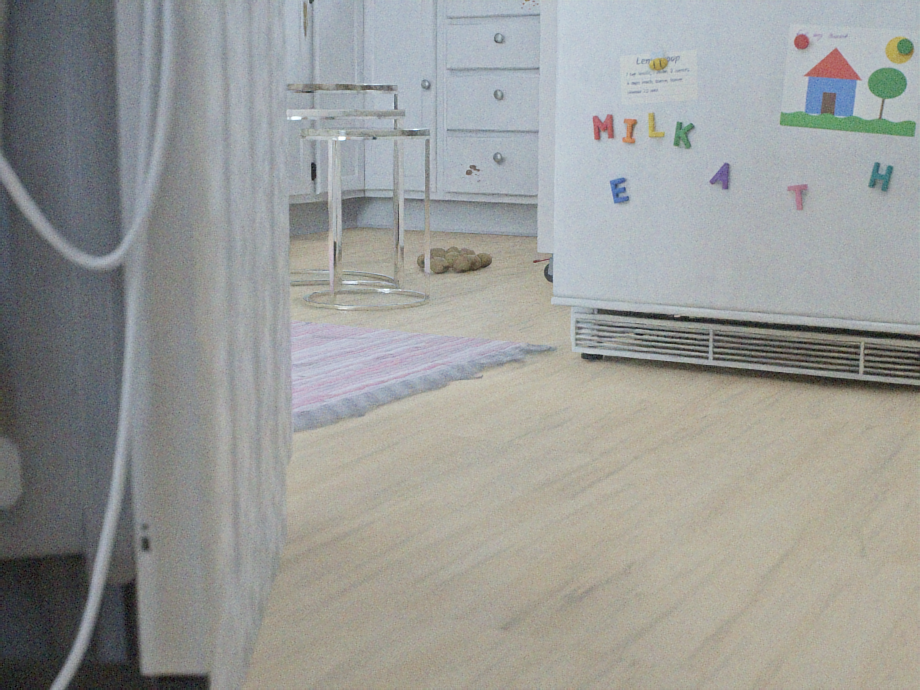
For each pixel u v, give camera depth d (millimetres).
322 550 1346
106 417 827
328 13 4431
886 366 2090
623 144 2163
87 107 791
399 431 1836
